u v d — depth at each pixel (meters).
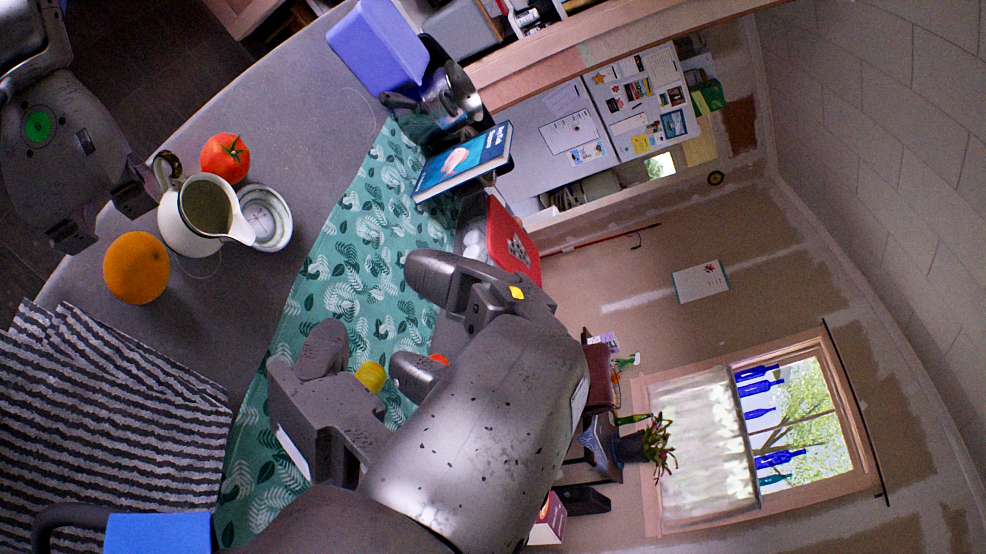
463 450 0.088
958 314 1.284
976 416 1.218
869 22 1.188
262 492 0.394
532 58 1.635
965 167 0.998
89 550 0.192
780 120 2.571
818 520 1.636
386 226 0.766
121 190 0.205
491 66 1.668
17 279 0.634
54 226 0.183
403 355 0.212
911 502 1.394
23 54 0.115
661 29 1.508
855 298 2.200
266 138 0.546
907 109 1.220
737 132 2.878
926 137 1.171
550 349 0.120
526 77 1.720
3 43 0.099
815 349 2.274
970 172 0.978
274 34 1.664
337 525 0.063
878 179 1.665
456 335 0.878
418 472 0.083
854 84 1.524
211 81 1.371
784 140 2.658
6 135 0.124
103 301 0.295
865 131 1.612
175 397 0.331
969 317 1.202
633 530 2.117
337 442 0.109
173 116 1.192
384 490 0.079
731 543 1.808
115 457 0.247
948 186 1.139
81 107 0.154
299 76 0.638
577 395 0.115
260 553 0.054
